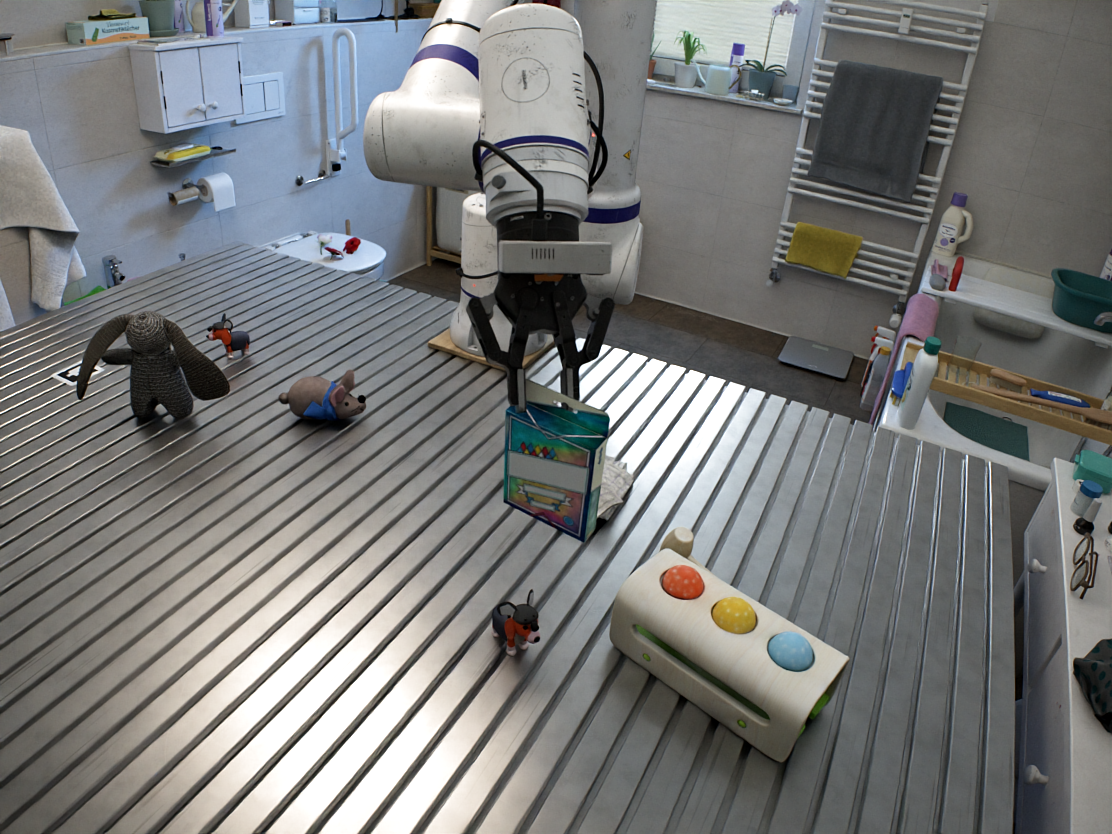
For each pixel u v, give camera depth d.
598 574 0.993
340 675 0.810
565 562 0.991
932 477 1.212
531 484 0.713
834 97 2.822
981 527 1.102
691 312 3.629
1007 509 1.146
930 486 1.190
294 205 3.028
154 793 0.668
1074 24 2.368
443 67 0.809
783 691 0.716
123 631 0.833
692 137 3.300
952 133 2.672
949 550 1.052
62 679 0.766
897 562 1.025
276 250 2.800
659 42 3.403
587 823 0.681
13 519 0.983
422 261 3.942
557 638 0.893
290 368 1.390
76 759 0.689
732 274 3.487
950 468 1.239
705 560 1.010
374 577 0.961
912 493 1.190
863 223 3.080
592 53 1.139
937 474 1.242
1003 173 2.714
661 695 0.815
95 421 1.202
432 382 1.378
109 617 0.849
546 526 1.052
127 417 1.214
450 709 0.783
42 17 2.061
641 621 0.816
